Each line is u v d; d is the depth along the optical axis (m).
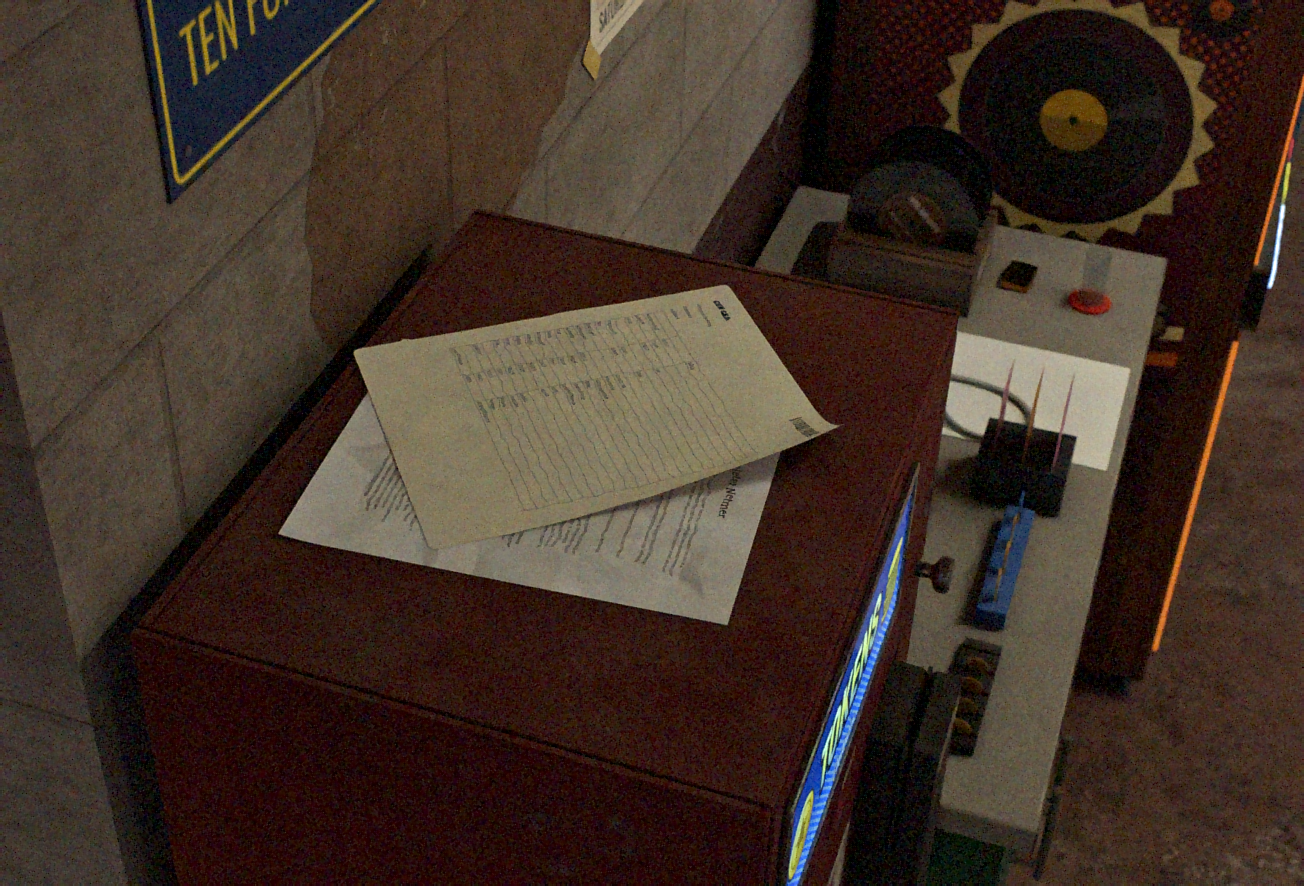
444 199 1.442
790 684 1.033
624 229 1.936
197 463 1.151
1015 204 2.662
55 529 1.011
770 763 0.987
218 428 1.167
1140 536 2.918
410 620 1.066
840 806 1.228
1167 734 3.069
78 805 1.151
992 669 1.882
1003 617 1.934
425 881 1.090
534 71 1.572
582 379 1.252
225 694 1.053
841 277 2.432
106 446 1.043
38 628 1.060
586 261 1.371
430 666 1.037
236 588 1.084
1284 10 2.377
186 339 1.103
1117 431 2.221
